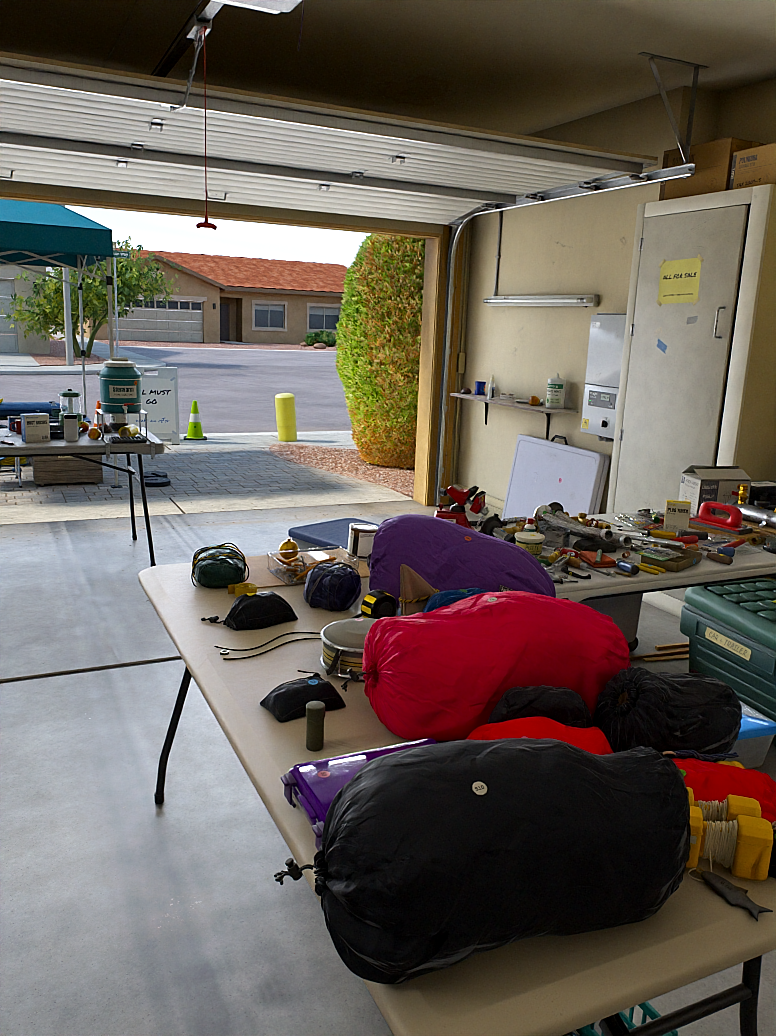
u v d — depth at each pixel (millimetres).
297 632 1944
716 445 4124
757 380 3969
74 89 3146
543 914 955
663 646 3938
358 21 3701
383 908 877
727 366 4326
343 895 891
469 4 3450
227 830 2420
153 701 3203
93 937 1986
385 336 8014
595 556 2621
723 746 1385
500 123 5445
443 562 2035
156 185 5113
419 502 6945
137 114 3629
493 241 6186
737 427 3984
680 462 4328
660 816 999
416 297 7896
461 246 6425
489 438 6405
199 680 1710
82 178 4944
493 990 923
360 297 8113
